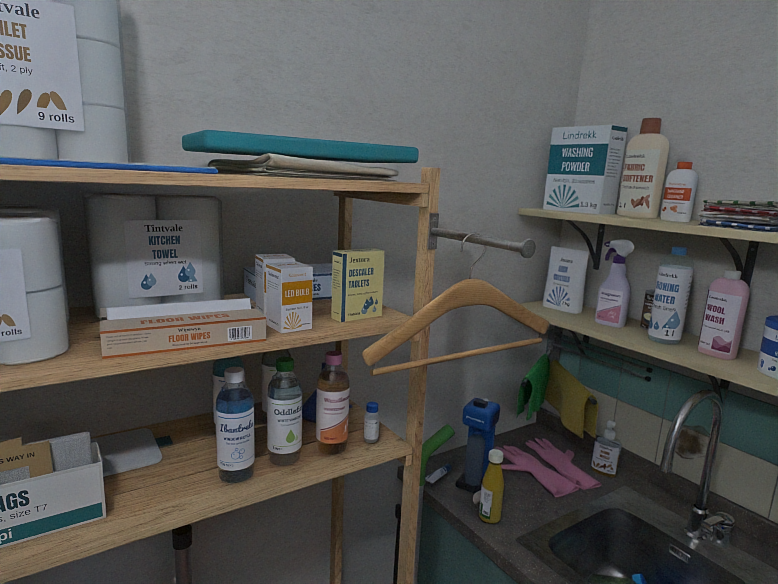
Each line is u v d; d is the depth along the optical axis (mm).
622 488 1579
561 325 1568
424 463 1307
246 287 1175
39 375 698
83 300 1057
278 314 919
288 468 1007
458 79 1452
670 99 1490
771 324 1168
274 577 1472
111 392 1124
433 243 1011
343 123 1288
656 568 1412
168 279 969
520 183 1676
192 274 993
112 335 760
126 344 771
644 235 1588
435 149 1461
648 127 1404
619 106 1619
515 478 1607
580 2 1649
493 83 1525
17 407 1034
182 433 1119
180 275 980
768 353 1176
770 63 1287
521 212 1658
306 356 1374
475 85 1490
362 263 1010
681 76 1460
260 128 1178
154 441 1065
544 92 1647
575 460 1730
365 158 953
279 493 950
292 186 836
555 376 1757
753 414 1378
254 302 1124
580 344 1766
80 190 1013
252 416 945
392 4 1293
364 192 1154
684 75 1454
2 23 776
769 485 1363
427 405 1660
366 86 1301
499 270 1709
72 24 823
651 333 1402
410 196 1013
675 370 1547
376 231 1411
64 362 741
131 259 925
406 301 1521
